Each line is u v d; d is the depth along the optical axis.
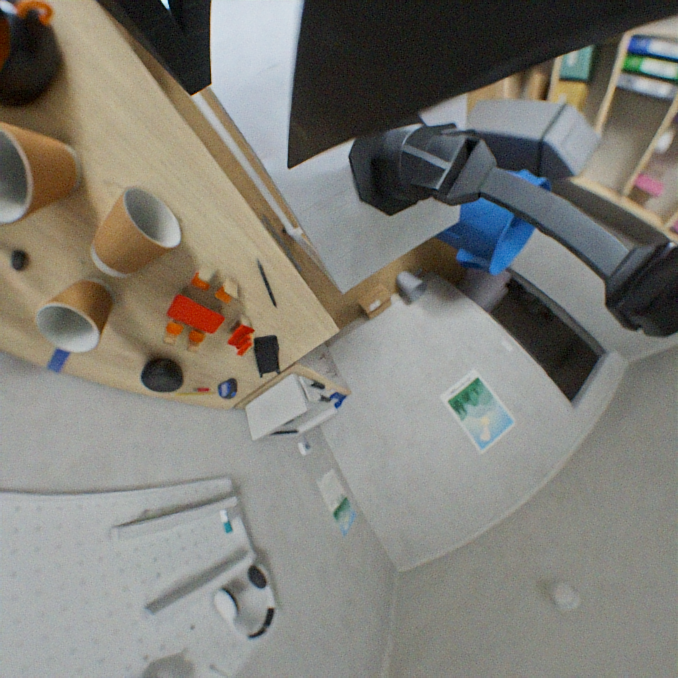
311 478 0.898
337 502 0.916
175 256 0.206
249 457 0.636
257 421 0.695
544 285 1.143
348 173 0.215
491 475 0.863
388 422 1.315
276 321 0.450
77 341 0.113
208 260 0.247
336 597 0.364
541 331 2.403
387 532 0.925
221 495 0.396
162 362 0.304
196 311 0.260
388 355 1.560
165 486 0.280
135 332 0.239
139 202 0.112
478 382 1.178
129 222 0.092
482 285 1.505
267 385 0.729
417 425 1.227
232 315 0.363
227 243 0.245
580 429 0.669
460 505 0.852
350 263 0.376
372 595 0.462
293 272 0.364
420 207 0.321
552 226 0.100
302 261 1.039
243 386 0.597
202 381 0.462
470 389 1.183
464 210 0.660
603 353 0.760
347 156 0.191
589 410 0.676
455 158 0.137
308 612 0.256
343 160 0.195
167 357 0.330
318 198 0.233
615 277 0.065
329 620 0.259
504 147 0.480
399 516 0.960
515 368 1.093
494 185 0.127
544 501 0.540
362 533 0.852
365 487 1.142
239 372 0.527
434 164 0.159
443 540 0.768
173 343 0.264
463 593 0.358
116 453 0.212
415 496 0.996
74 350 0.106
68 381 0.160
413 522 0.907
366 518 1.023
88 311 0.108
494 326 1.292
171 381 0.322
